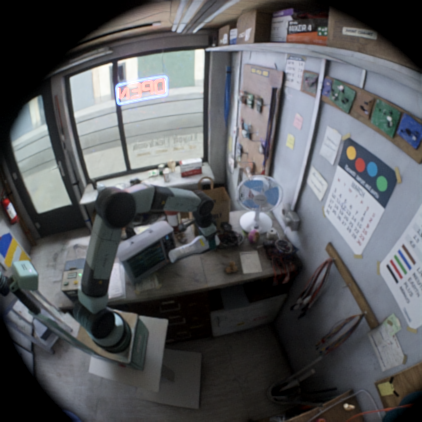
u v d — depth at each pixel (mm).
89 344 633
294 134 1131
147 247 1046
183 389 1491
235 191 2505
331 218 980
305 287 1206
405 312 578
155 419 1254
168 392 1452
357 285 845
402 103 443
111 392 1348
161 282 1171
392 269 647
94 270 519
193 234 1430
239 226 1502
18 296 331
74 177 2090
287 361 1730
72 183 2095
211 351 1779
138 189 572
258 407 1421
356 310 864
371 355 746
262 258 1329
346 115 718
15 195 1835
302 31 471
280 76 1043
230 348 1810
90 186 2340
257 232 1362
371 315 746
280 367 1690
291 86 1006
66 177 2090
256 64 1310
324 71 714
